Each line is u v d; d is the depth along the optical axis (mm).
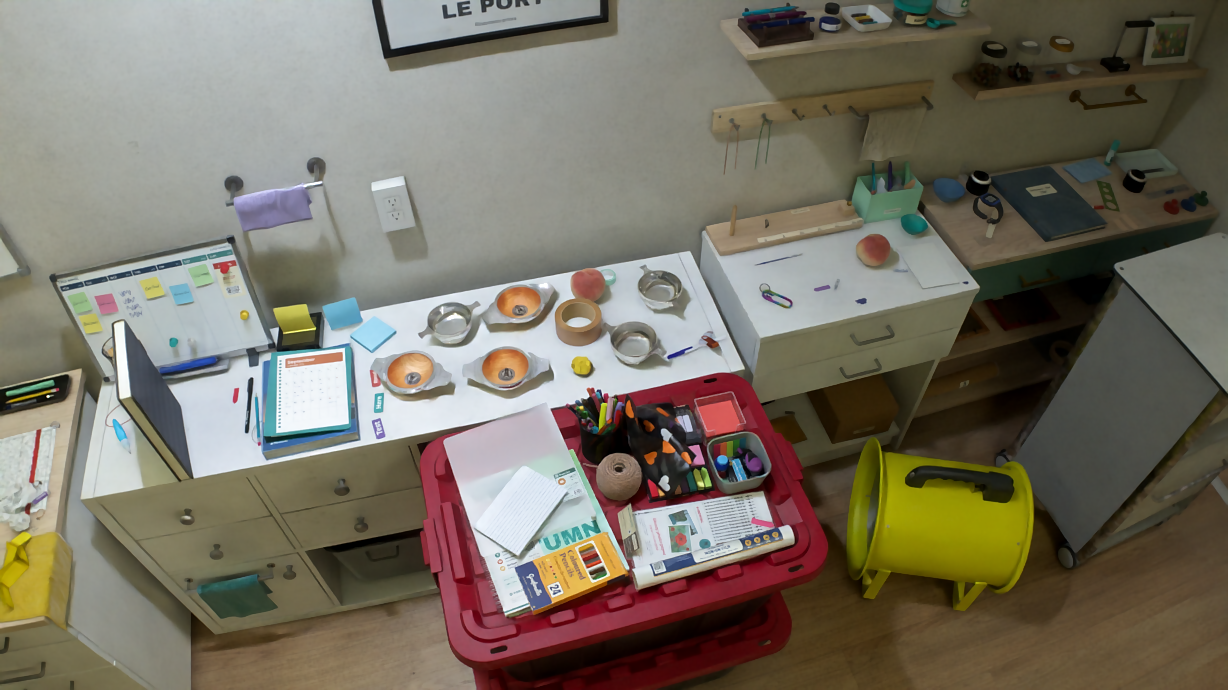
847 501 2346
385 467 1699
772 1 1601
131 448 1623
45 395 1726
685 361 1745
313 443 1602
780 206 2060
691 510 1494
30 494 1523
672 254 1967
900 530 1903
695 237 2064
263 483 1643
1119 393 1820
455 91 1576
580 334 1749
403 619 2141
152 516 1642
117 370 1399
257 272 1770
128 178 1500
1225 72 1915
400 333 1819
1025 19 1786
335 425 1605
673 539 1456
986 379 2505
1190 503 2101
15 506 1518
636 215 1955
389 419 1662
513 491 1488
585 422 1469
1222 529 2206
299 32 1392
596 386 1707
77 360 1799
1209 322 1612
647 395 1665
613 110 1710
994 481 1848
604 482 1485
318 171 1594
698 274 1919
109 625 1649
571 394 1694
